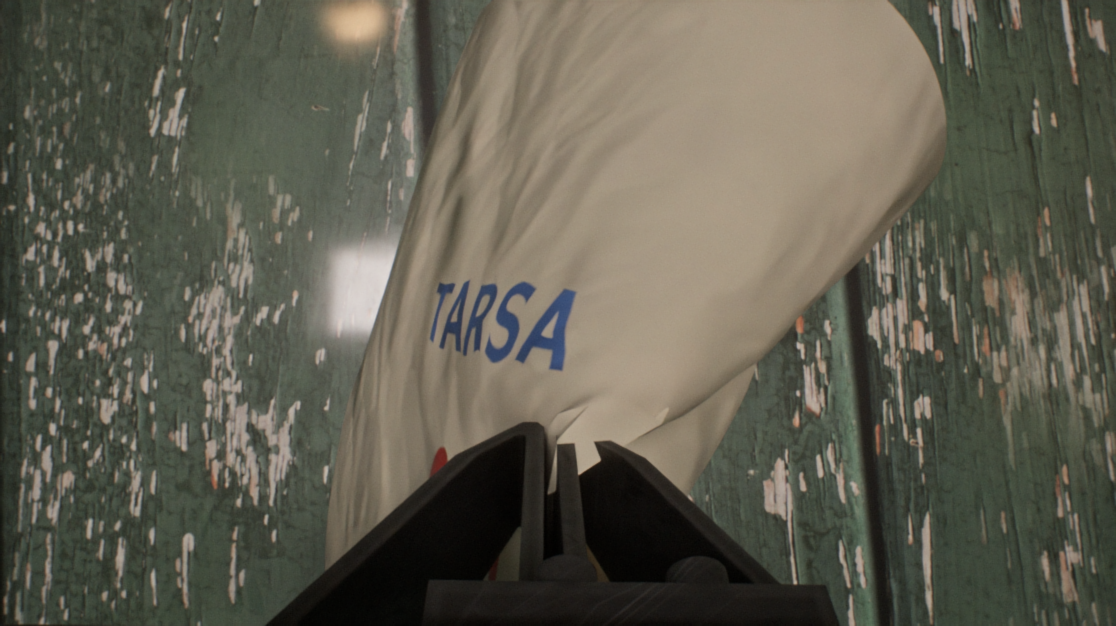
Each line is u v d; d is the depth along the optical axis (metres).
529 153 0.149
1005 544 0.298
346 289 0.289
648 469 0.091
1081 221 0.310
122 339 0.282
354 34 0.297
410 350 0.168
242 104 0.292
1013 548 0.298
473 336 0.134
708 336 0.112
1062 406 0.304
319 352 0.287
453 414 0.139
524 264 0.128
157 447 0.280
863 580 0.293
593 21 0.157
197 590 0.277
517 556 0.116
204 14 0.294
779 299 0.125
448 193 0.179
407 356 0.170
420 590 0.091
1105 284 0.309
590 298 0.113
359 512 0.197
